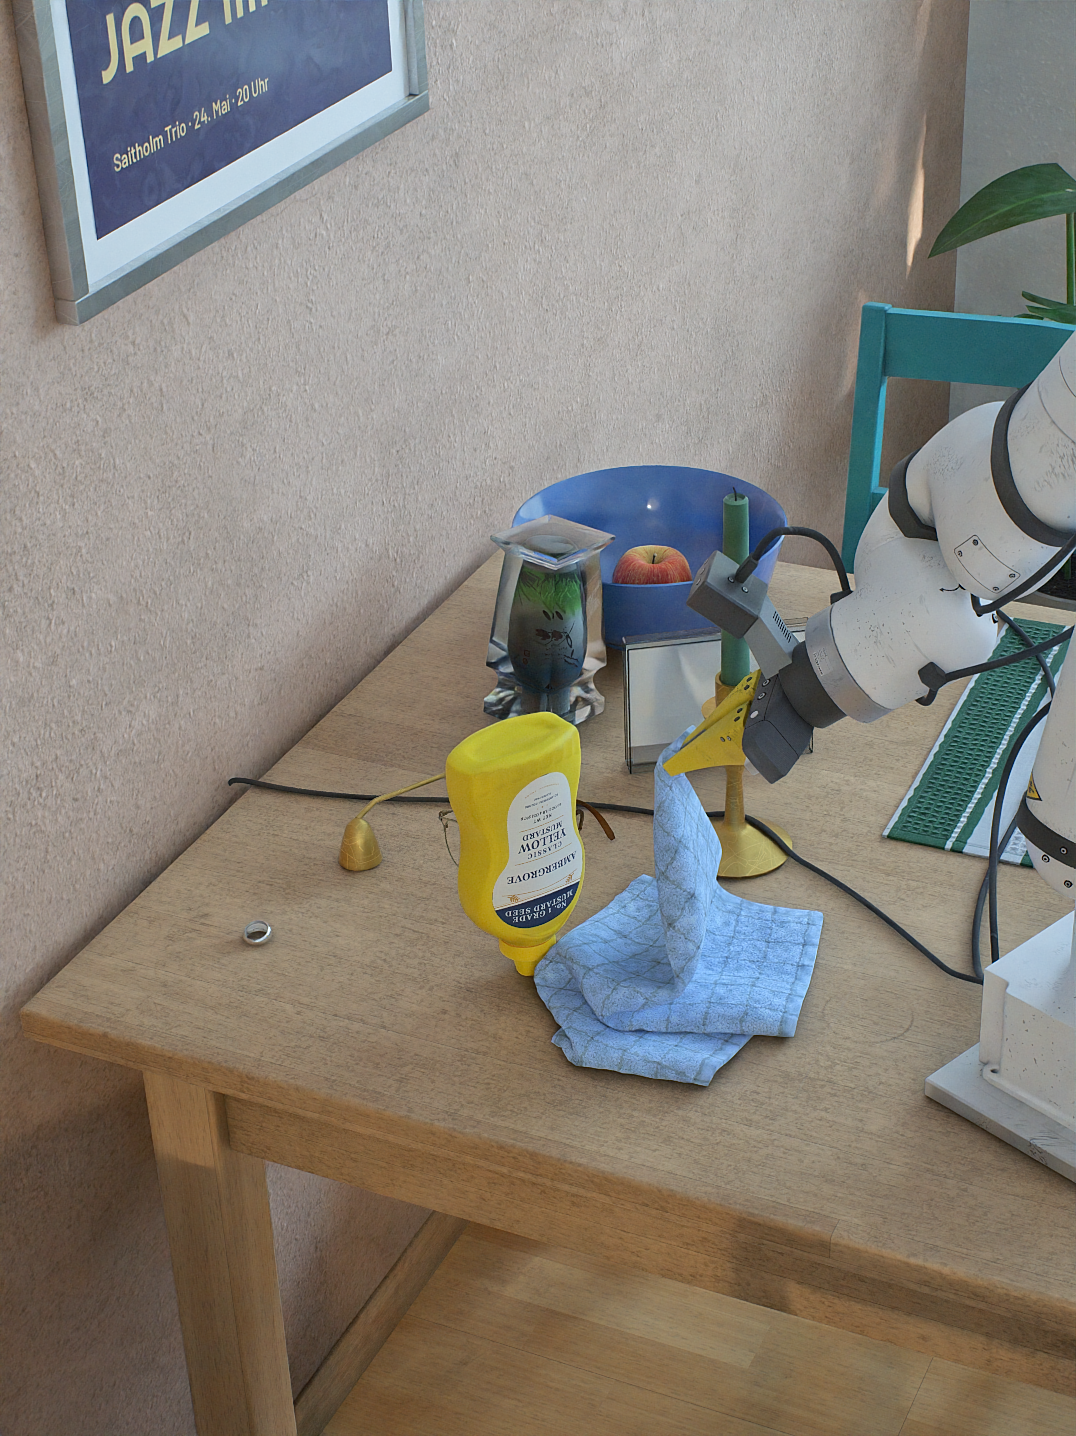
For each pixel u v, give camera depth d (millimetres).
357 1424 2398
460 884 1700
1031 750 1990
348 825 1876
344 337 2049
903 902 1818
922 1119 1606
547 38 2297
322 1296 2363
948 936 1779
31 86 1594
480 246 2250
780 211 2977
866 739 2019
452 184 2176
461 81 2155
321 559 2085
